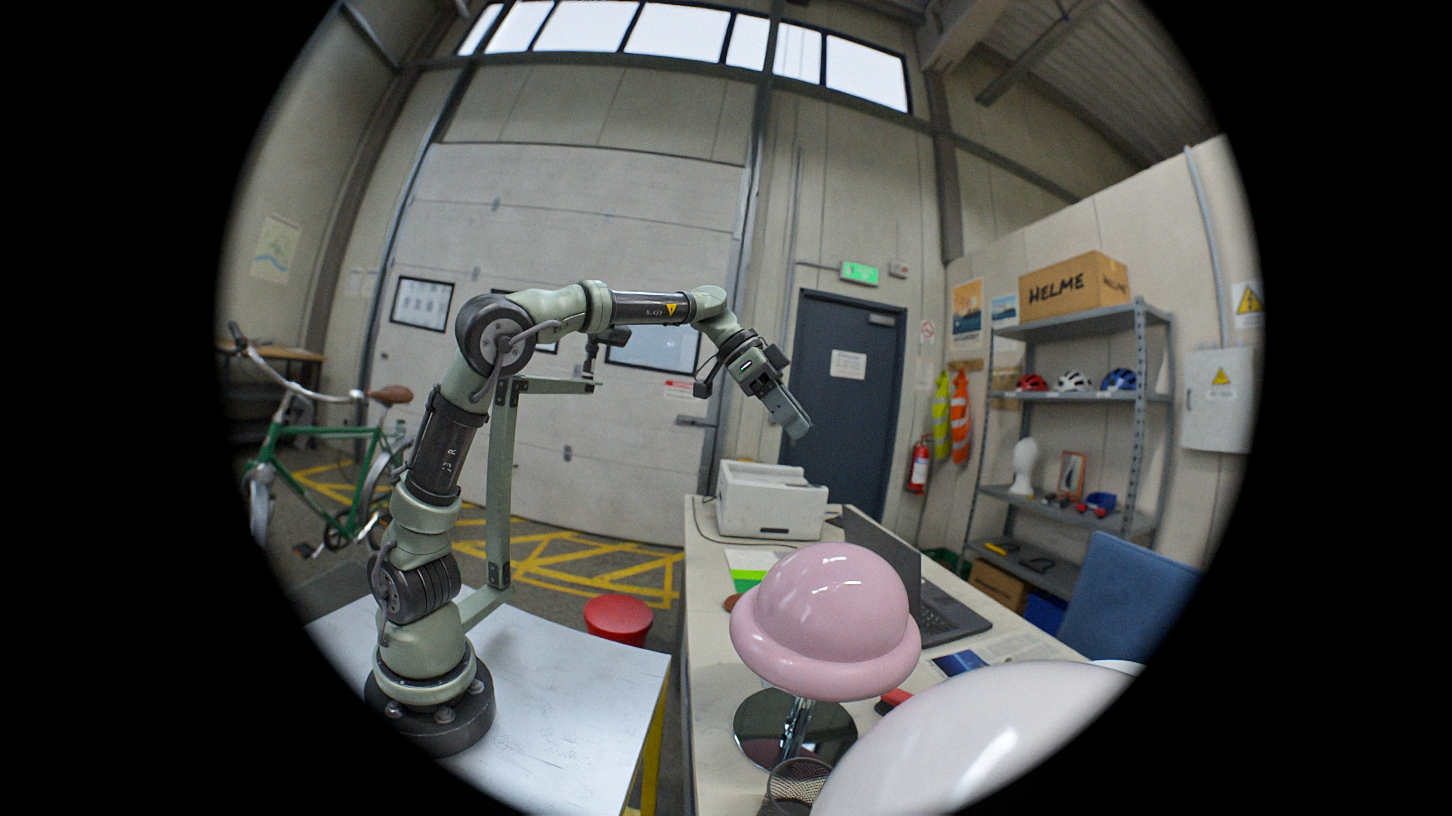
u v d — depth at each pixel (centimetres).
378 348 227.5
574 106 283.6
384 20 212.2
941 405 270.0
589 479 243.9
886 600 32.1
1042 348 192.8
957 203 313.4
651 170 277.0
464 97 269.9
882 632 29.7
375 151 243.2
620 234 267.8
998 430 220.4
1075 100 361.9
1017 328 176.0
